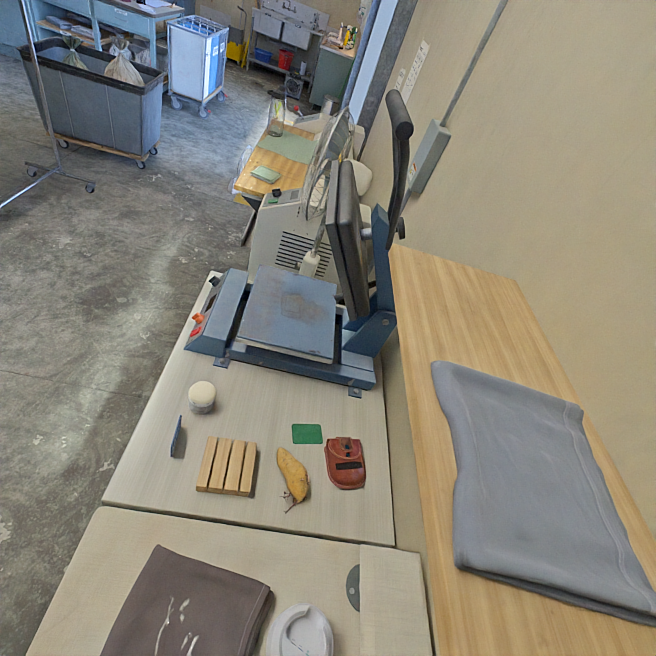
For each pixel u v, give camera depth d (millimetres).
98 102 2715
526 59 780
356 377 1019
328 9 6204
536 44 756
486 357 455
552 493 327
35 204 2464
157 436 795
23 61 2527
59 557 1272
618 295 439
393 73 2298
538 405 401
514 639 249
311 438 896
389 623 563
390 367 1102
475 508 288
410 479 817
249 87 5758
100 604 589
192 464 777
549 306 542
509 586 272
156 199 2913
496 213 745
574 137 579
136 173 3092
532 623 259
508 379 438
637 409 386
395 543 811
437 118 1253
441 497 306
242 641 584
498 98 859
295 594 674
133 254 2406
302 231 1542
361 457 872
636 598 273
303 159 1992
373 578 598
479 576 271
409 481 819
